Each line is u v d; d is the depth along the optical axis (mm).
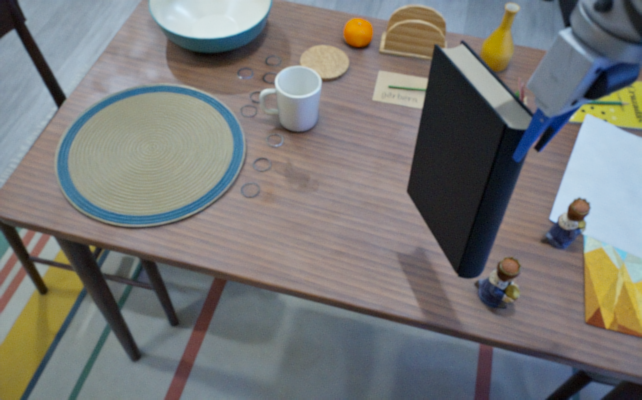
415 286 880
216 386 1522
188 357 1566
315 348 1594
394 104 1113
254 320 1636
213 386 1522
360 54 1197
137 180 972
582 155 1048
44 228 921
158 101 1083
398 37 1162
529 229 951
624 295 881
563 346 831
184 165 994
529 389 1547
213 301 1667
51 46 2304
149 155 1003
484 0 2597
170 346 1582
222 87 1123
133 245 905
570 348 829
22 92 2145
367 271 893
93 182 967
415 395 1527
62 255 1738
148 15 1247
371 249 917
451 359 1589
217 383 1527
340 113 1093
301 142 1046
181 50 1183
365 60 1186
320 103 1107
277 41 1212
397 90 1136
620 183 1010
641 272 906
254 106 1092
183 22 1211
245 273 883
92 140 1021
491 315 856
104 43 2326
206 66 1158
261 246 912
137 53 1173
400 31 1150
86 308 1640
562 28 2497
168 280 1702
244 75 1146
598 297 877
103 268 1717
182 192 959
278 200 967
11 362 1540
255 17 1214
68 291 1669
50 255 1737
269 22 1249
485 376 1564
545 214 970
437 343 1615
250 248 909
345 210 960
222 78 1138
